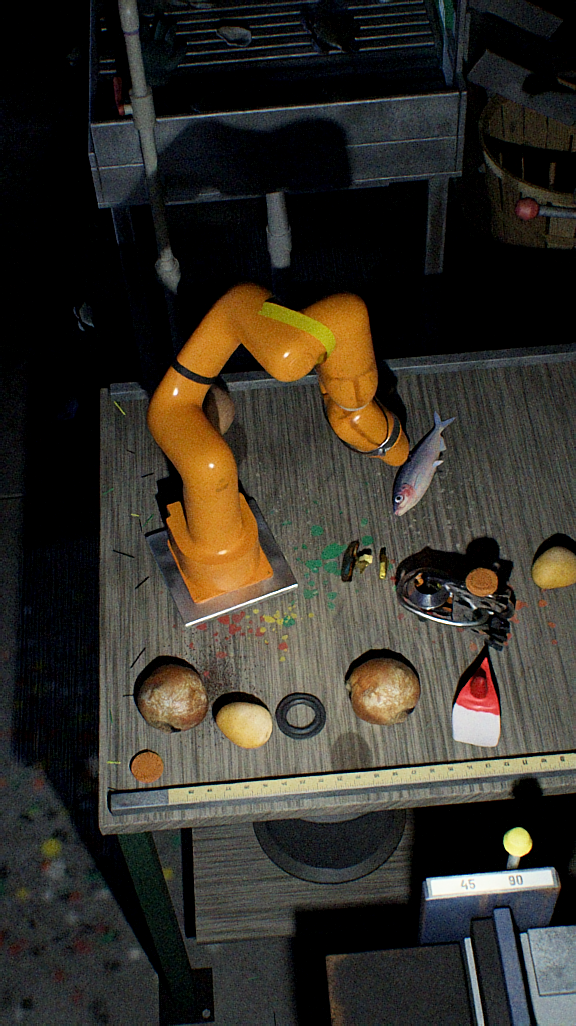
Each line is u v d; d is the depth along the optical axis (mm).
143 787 1919
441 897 1603
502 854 2439
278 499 2213
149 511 2212
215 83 2792
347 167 2691
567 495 2188
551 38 3794
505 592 1965
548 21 3012
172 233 3805
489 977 1601
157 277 2808
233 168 2673
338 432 2037
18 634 3036
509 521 2163
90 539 3184
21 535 3201
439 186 2783
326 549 2147
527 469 2224
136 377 3482
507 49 2935
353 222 3797
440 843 2458
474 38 2886
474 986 1670
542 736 1934
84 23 4438
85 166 4001
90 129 2666
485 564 2116
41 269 3745
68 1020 2521
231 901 2413
